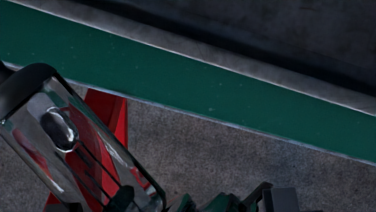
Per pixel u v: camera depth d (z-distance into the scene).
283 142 1.207
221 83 0.350
